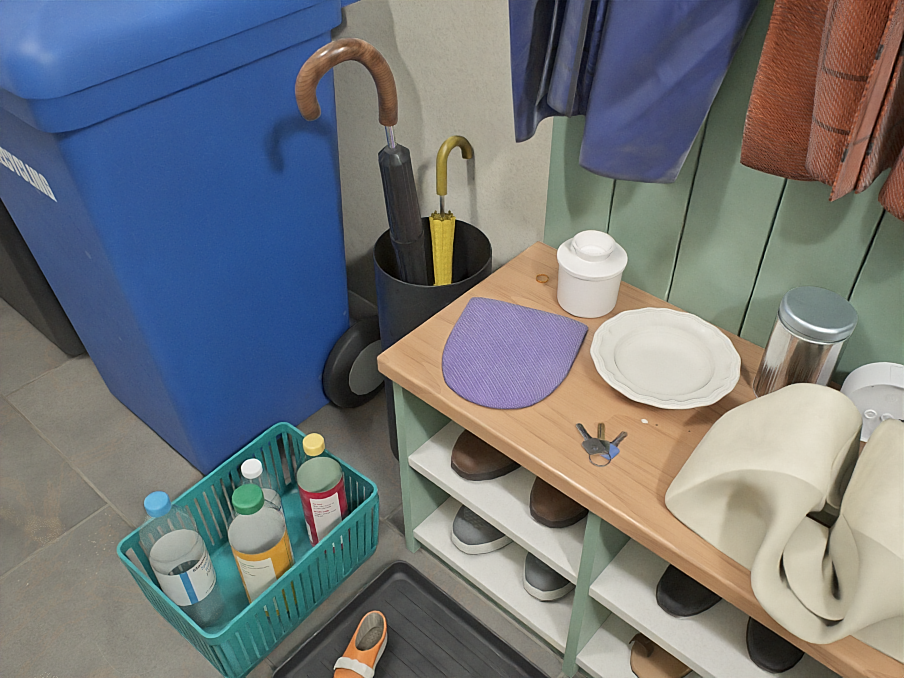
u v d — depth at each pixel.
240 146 1.163
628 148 0.965
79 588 1.376
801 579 0.806
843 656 0.791
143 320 1.203
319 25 1.148
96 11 0.941
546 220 1.272
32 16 0.922
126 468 1.565
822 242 0.979
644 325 1.107
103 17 0.935
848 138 0.728
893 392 0.931
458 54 1.242
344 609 1.314
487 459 1.184
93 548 1.434
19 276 1.607
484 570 1.317
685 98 0.923
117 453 1.593
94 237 1.106
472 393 1.040
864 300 0.980
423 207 1.493
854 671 0.787
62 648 1.298
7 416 1.667
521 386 1.044
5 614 1.342
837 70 0.739
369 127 1.480
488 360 1.080
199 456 1.459
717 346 1.071
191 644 1.289
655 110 0.932
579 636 1.168
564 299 1.156
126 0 0.965
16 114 0.968
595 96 0.942
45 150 1.032
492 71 1.214
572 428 1.008
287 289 1.390
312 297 1.452
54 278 1.410
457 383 1.053
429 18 1.245
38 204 1.203
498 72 1.207
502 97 1.227
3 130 1.106
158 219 1.117
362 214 1.639
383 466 1.564
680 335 1.101
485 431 1.015
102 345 1.457
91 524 1.471
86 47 0.915
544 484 1.146
